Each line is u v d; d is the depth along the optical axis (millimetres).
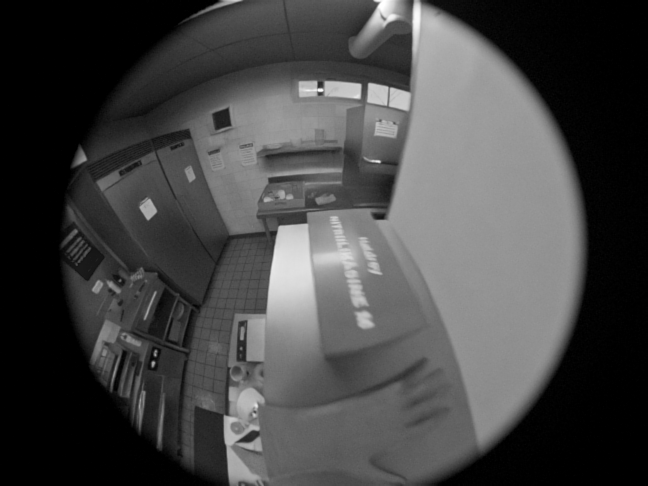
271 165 1768
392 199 327
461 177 135
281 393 124
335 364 152
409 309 138
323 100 1309
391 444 69
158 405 412
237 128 1336
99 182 292
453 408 84
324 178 1979
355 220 245
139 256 794
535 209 51
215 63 546
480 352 99
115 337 510
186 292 1261
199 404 747
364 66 944
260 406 106
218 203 2017
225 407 388
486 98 59
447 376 118
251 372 535
